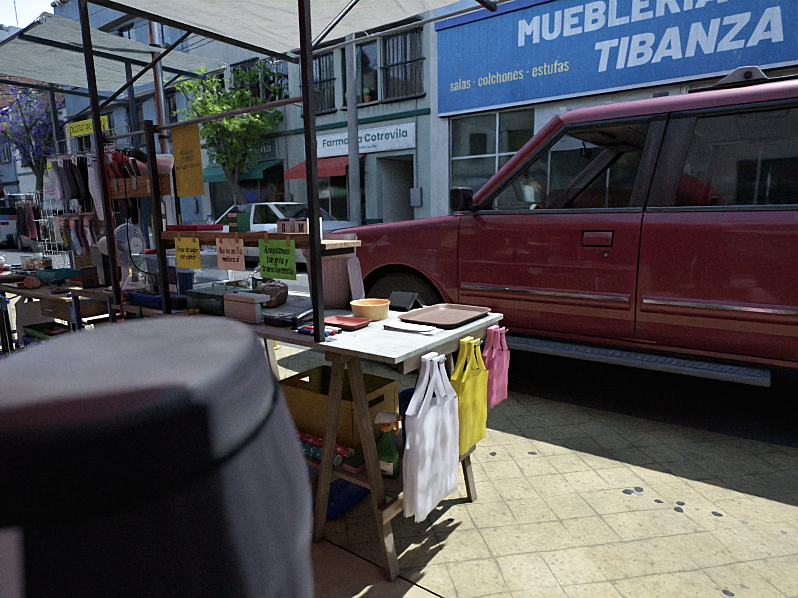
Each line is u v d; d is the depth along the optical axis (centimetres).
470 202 305.9
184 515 28.4
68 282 328.1
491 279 311.7
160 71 293.2
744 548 172.3
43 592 25.1
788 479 215.2
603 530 183.4
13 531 25.0
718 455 237.1
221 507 30.4
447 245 326.5
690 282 248.7
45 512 25.8
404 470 147.4
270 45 284.6
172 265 257.7
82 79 340.5
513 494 207.7
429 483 149.1
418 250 340.0
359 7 229.1
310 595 38.7
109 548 26.2
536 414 288.6
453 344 163.0
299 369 380.6
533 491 209.6
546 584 157.4
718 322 245.7
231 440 32.7
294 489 38.9
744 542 175.4
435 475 151.5
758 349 239.3
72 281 331.4
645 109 263.1
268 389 41.0
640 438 256.1
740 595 151.5
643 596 151.8
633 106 267.2
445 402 153.8
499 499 204.3
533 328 306.1
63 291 294.3
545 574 161.7
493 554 171.6
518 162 302.5
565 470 226.0
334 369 159.7
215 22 244.4
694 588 154.6
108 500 26.7
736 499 201.2
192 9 228.4
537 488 211.8
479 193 316.7
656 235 255.4
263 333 168.7
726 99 242.5
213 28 254.8
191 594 27.8
